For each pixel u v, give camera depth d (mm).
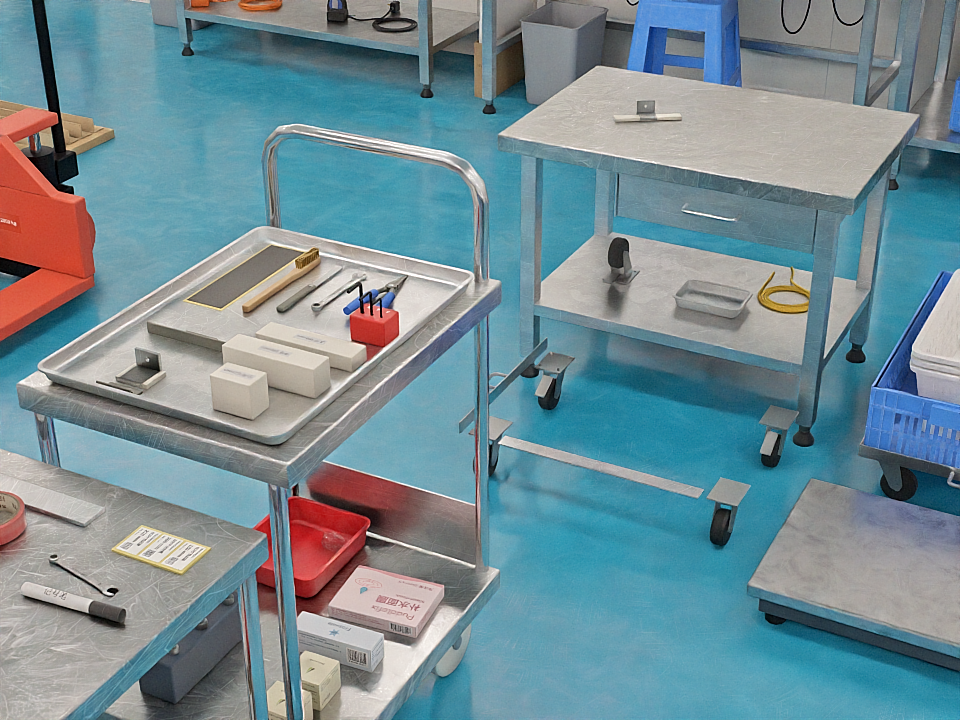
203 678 2397
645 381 3630
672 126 3385
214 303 2293
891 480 3157
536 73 5298
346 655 2413
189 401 2039
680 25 4875
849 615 2713
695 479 3256
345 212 4527
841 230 4405
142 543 1858
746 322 3463
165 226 4437
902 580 2794
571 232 4397
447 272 2359
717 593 2909
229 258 2426
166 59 5823
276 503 1954
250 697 2001
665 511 3150
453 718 2605
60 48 5943
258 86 5545
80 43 6000
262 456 1927
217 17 5714
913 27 4426
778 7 5269
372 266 2410
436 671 2649
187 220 4476
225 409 2009
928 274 4145
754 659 2740
